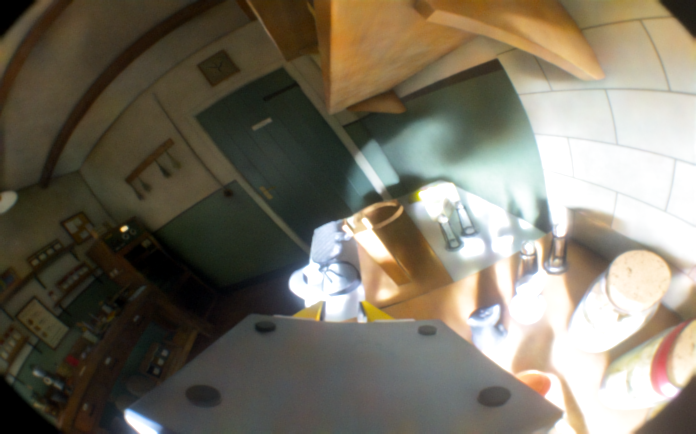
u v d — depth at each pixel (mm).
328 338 52
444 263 442
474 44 210
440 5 67
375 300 415
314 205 1909
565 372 101
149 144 1503
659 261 62
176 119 1442
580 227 239
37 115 393
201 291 2166
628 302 66
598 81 91
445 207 568
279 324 59
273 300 1877
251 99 1456
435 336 51
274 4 241
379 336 54
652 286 55
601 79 86
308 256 2153
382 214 772
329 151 1706
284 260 2161
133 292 1349
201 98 1392
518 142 302
